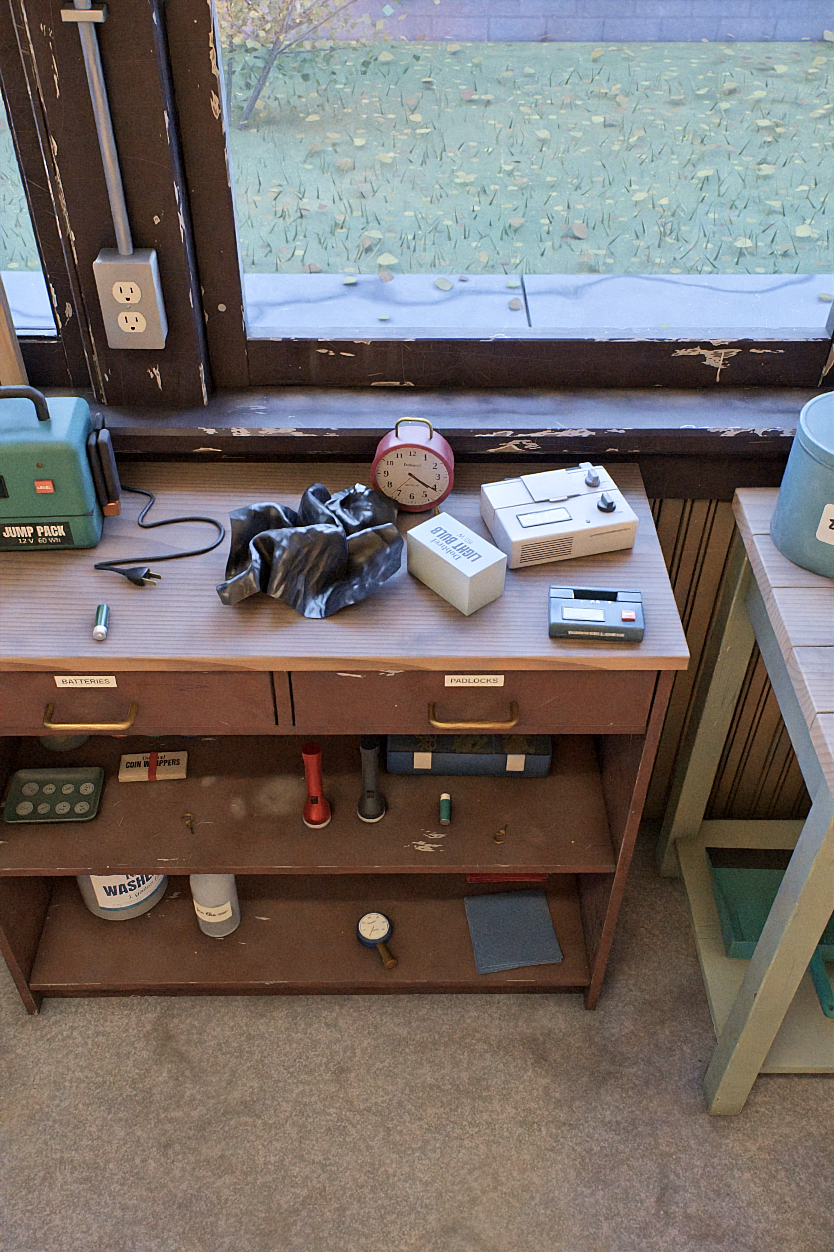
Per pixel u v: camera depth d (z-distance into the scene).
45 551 1.441
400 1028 1.866
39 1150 1.720
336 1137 1.737
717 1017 1.758
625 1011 1.892
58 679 1.340
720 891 1.886
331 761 1.755
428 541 1.364
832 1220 1.660
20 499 1.374
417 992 1.905
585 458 1.591
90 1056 1.827
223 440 1.514
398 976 1.835
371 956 1.861
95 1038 1.849
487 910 1.916
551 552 1.417
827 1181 1.700
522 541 1.392
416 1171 1.702
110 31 1.230
